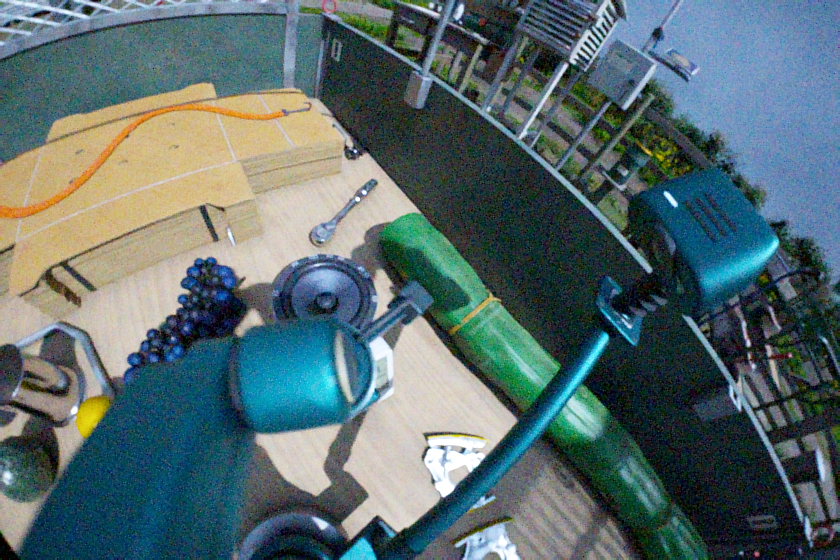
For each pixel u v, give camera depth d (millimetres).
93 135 329
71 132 305
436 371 456
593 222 381
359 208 623
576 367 213
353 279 437
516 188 463
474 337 427
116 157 332
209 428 57
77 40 244
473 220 569
